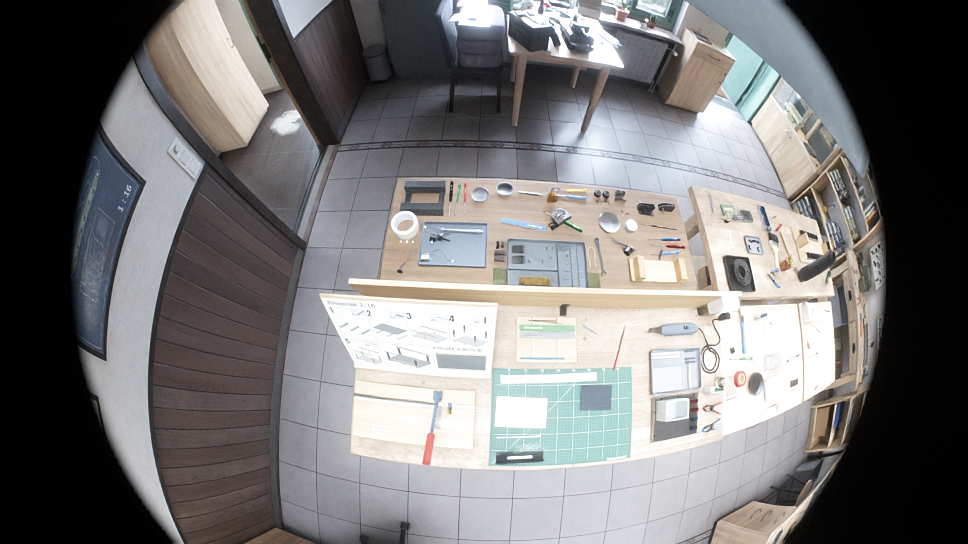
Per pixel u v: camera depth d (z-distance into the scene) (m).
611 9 1.934
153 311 0.713
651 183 2.143
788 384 0.828
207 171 0.979
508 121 2.355
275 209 2.086
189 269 0.937
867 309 0.908
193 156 0.872
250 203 1.338
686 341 0.886
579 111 2.424
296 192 2.136
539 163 2.190
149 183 0.642
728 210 1.068
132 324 0.580
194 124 1.884
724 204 1.079
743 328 0.927
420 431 0.792
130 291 0.581
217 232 1.113
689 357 0.863
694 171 2.212
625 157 2.232
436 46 2.232
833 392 1.288
